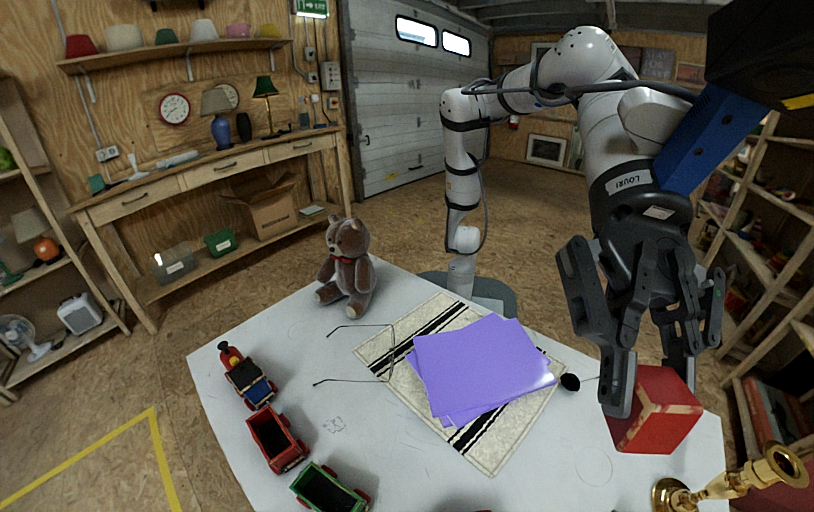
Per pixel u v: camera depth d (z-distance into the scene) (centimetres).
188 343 120.6
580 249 13.5
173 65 117.1
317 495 27.3
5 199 68.3
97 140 99.7
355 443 36.2
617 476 26.5
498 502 27.3
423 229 223.2
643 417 9.2
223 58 138.9
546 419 36.9
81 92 82.9
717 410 67.0
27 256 83.3
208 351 51.1
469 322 57.3
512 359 44.9
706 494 16.4
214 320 136.7
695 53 189.9
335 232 55.5
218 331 129.4
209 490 62.5
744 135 6.9
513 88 27.8
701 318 12.2
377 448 35.5
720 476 15.6
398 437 37.0
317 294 61.8
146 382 96.2
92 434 67.9
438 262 179.9
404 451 35.0
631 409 10.1
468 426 37.6
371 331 56.8
